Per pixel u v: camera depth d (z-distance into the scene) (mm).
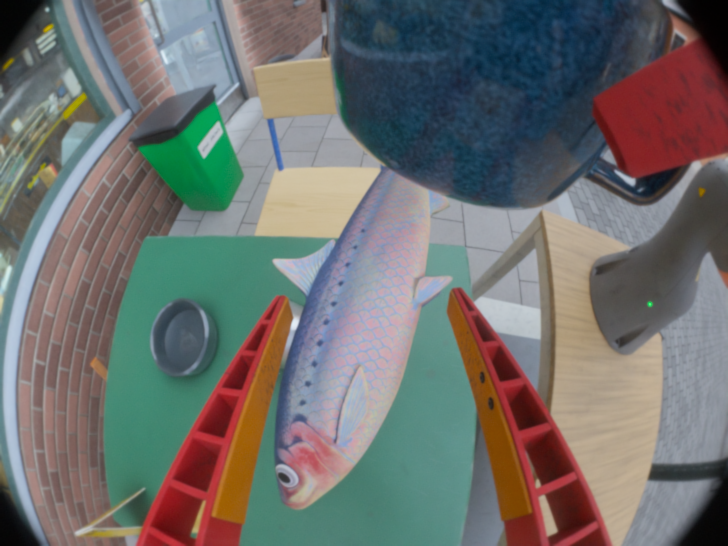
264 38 1641
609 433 264
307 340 100
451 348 304
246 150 1563
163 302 331
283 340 94
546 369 360
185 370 259
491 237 1240
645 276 254
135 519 165
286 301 101
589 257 421
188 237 380
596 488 217
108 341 846
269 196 759
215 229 1284
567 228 452
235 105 1799
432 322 319
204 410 56
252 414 62
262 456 249
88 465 493
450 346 305
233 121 1759
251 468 54
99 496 457
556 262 416
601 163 50
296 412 90
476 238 1236
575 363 334
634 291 278
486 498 551
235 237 377
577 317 368
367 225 113
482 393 64
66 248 578
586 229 453
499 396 56
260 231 704
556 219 461
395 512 218
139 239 1050
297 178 788
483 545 460
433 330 314
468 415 268
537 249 480
